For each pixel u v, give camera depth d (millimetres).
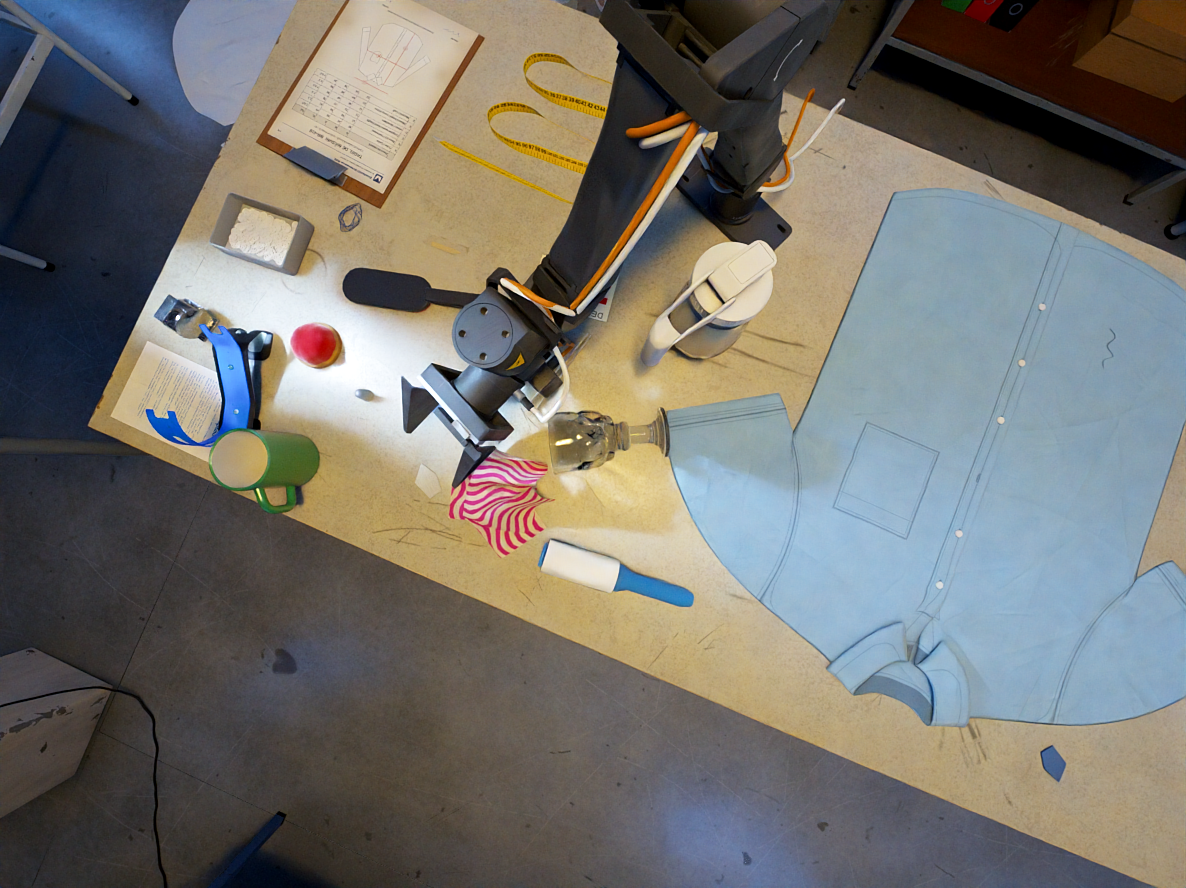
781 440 611
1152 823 584
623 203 319
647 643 599
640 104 267
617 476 611
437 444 614
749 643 599
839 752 591
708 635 599
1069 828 584
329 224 632
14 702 1191
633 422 615
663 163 298
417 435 615
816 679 596
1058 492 605
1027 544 601
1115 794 587
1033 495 605
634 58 247
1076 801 586
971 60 1306
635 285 626
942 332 618
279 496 611
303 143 634
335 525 608
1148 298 620
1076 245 624
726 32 263
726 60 232
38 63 1278
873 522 603
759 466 608
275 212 621
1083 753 590
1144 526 604
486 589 603
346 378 620
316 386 619
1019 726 592
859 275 625
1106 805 586
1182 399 613
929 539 601
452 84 640
